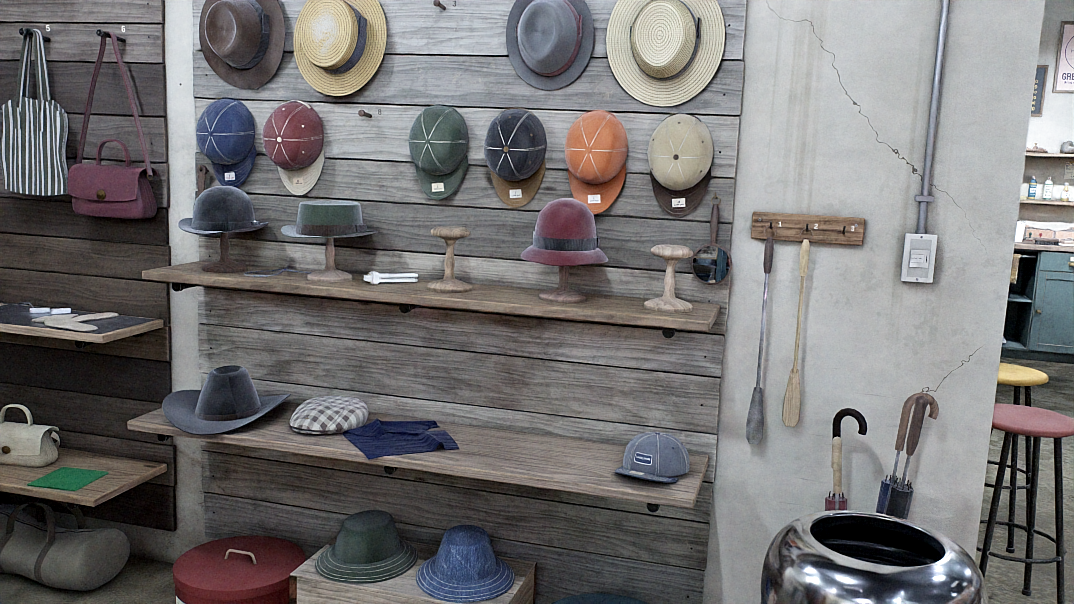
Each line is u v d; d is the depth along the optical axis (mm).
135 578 3076
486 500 2816
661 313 2356
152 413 2770
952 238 2380
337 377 2892
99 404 3153
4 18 3025
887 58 2359
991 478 4391
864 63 2375
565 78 2550
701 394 2593
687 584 2685
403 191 2742
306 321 2891
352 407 2707
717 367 2569
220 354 2994
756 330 2547
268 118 2724
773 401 2563
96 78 2897
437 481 2854
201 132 2765
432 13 2638
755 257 2519
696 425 2609
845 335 2486
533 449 2589
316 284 2581
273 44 2760
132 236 3018
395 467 2506
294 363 2926
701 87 2455
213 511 3091
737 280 2541
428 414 2829
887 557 1778
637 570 2720
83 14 2943
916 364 2448
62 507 3261
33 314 3014
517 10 2550
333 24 2614
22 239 3138
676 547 2677
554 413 2718
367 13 2675
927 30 2325
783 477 2586
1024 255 6870
